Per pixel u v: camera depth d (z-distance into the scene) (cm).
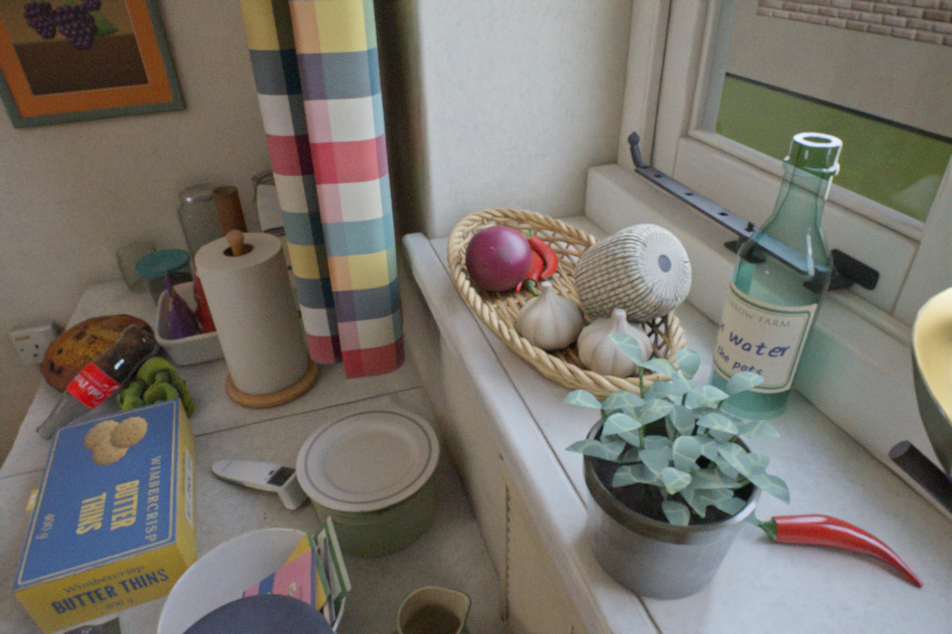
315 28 52.4
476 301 51.2
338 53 53.6
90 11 107.1
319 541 62.8
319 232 66.0
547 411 44.7
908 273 40.8
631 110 66.9
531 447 41.7
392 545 71.5
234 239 86.0
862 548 32.9
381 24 74.1
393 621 65.2
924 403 16.7
